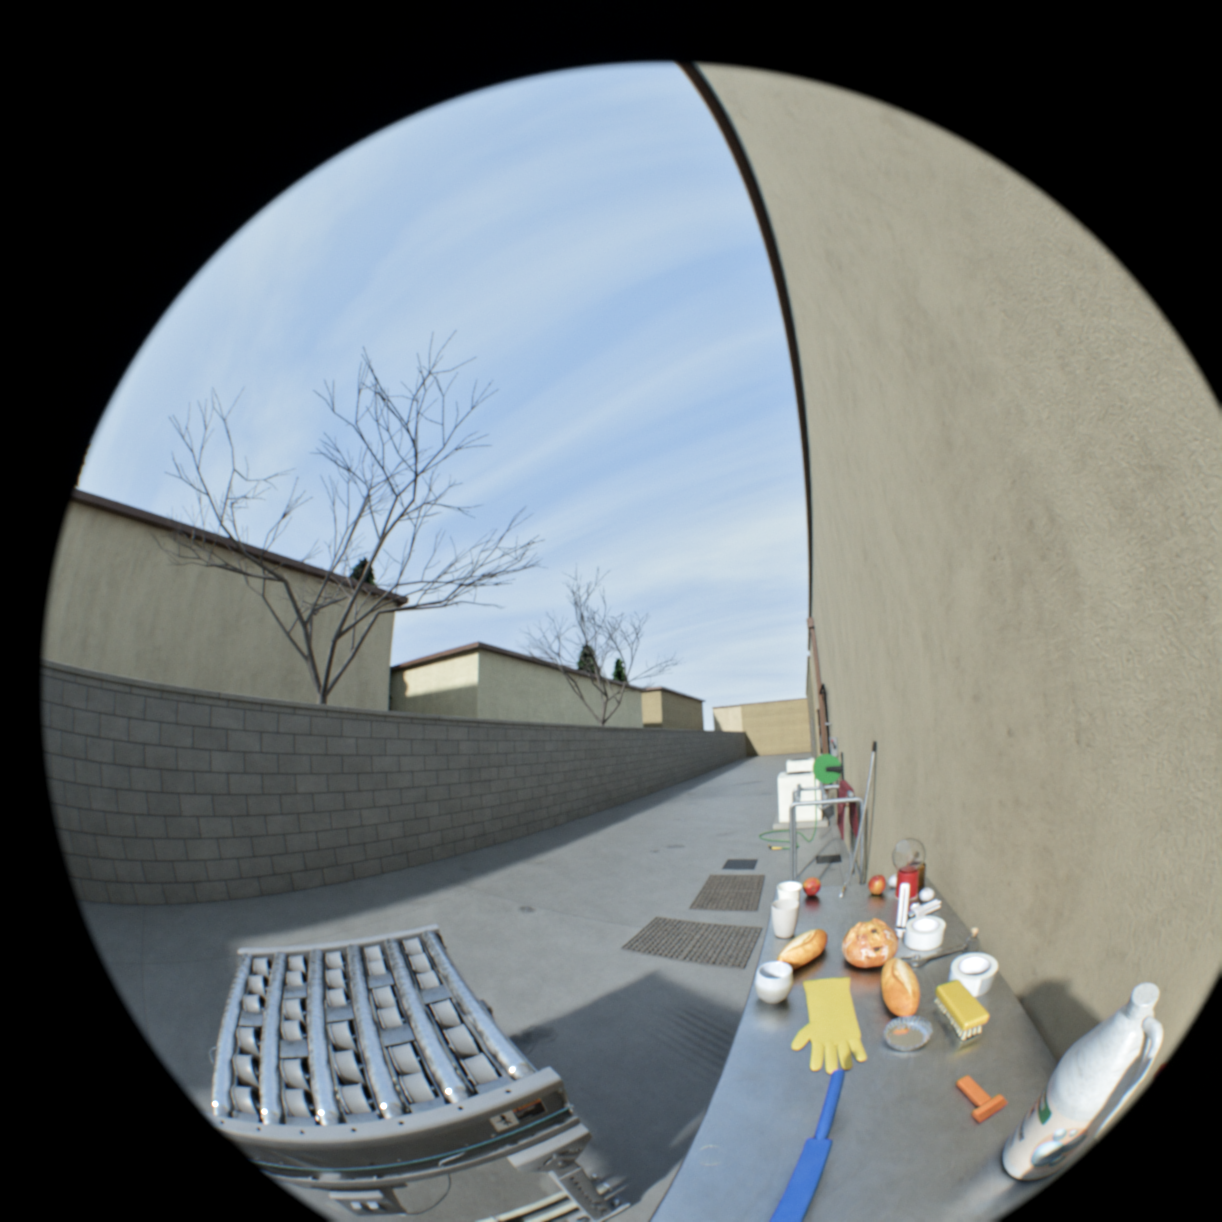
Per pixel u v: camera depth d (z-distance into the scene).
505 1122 0.384
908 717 1.521
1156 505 0.122
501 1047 0.559
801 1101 0.331
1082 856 0.320
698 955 2.198
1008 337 0.249
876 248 0.414
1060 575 0.383
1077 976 0.223
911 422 0.818
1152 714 0.192
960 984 0.449
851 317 0.858
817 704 10.874
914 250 0.297
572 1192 0.319
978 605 0.735
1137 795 0.210
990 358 0.331
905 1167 0.124
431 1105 0.330
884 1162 0.150
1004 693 0.650
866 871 2.672
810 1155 0.189
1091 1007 0.149
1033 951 0.385
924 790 1.298
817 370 1.726
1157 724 0.181
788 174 0.403
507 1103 0.381
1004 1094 0.155
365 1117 0.218
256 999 0.356
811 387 2.091
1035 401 0.280
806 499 4.190
